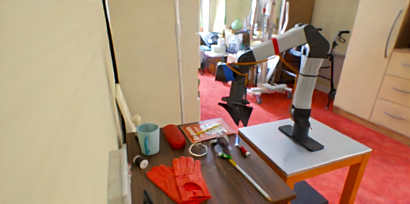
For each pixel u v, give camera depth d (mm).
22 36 130
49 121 153
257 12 3023
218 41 4258
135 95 1306
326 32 3242
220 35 5011
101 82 519
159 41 1245
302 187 1089
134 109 1334
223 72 832
